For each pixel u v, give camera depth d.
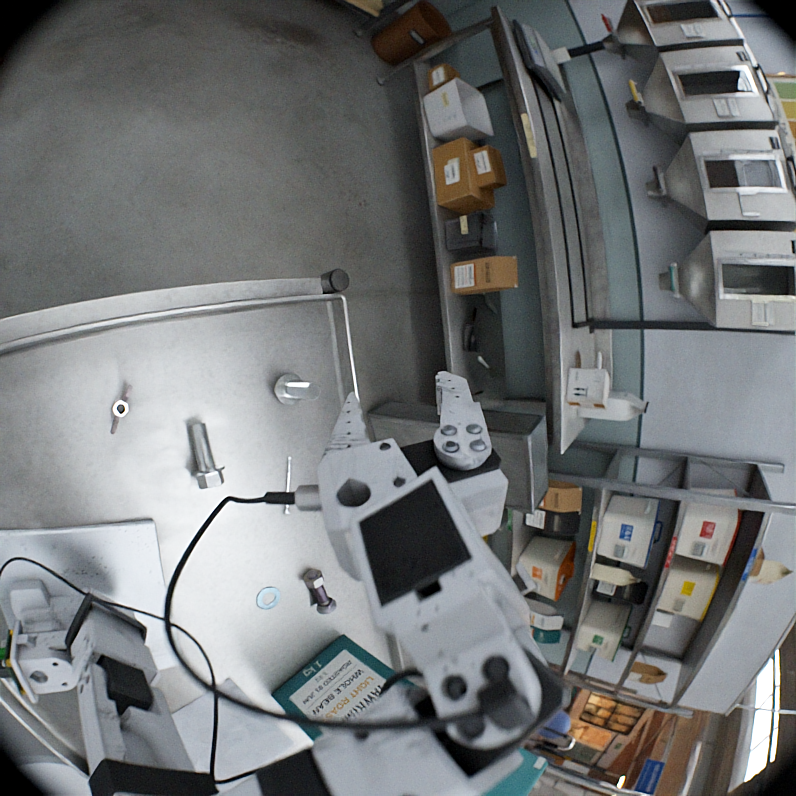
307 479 0.374
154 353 0.248
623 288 1.465
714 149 0.707
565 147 1.330
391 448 0.135
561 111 1.340
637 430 1.573
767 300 0.743
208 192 0.957
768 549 1.097
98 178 0.673
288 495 0.137
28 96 0.386
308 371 0.366
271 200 1.137
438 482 0.094
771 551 1.083
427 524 0.086
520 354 1.948
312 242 1.295
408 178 1.658
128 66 0.601
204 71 0.809
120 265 0.792
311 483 0.378
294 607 0.364
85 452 0.207
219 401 0.297
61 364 0.189
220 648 0.292
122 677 0.120
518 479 1.160
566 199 1.277
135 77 0.638
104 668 0.118
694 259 0.934
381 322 1.607
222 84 0.878
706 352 1.251
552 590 1.688
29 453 0.170
